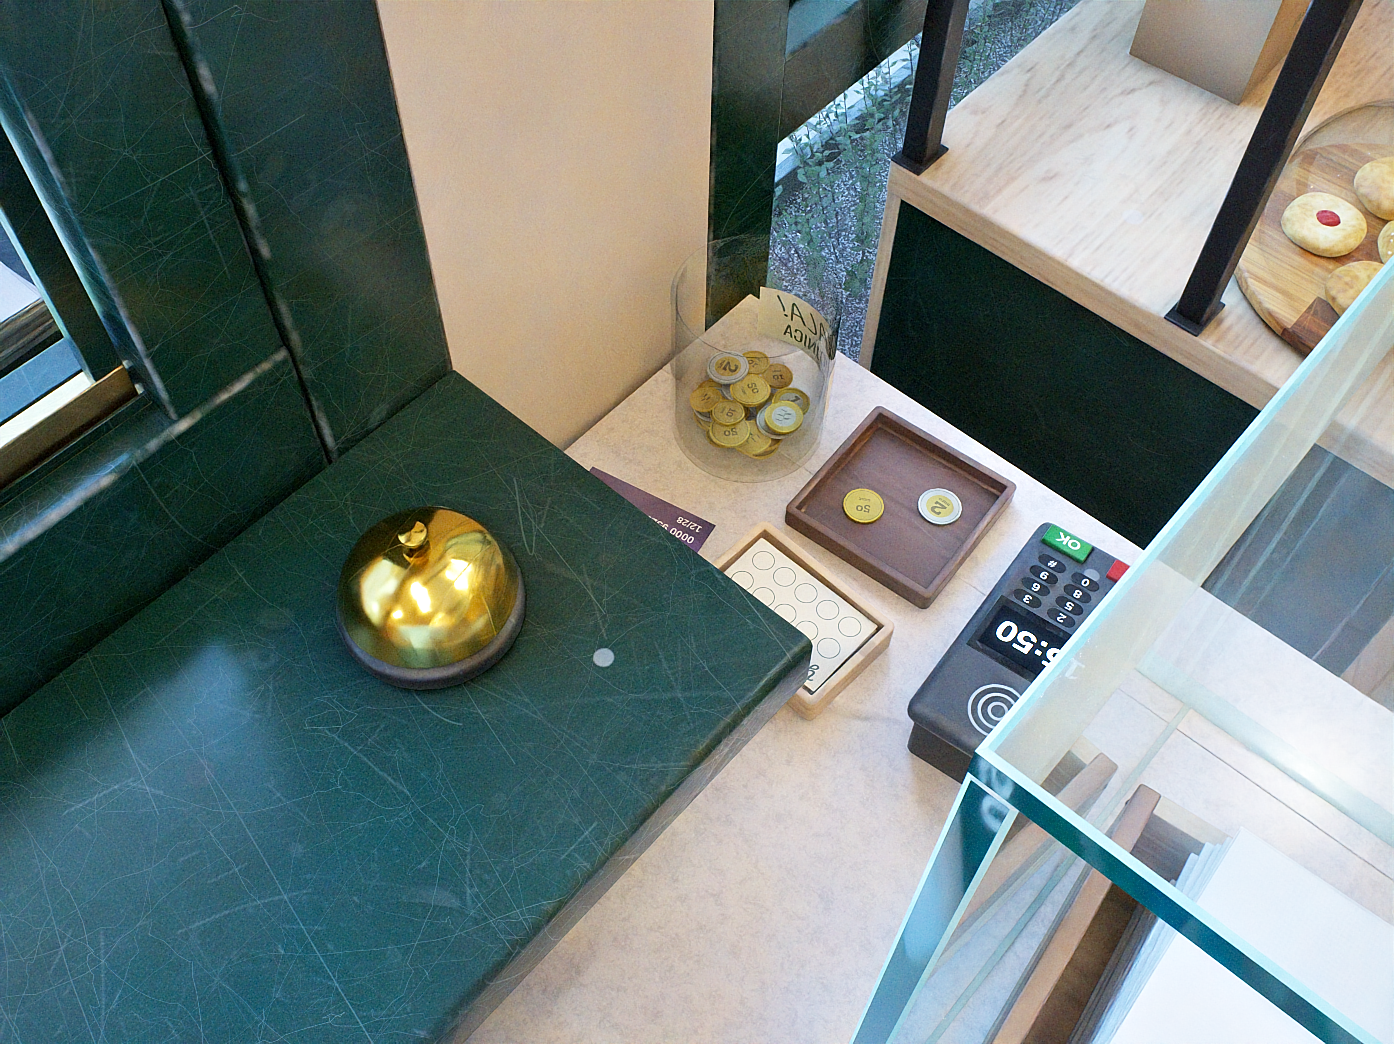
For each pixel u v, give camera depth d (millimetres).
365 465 677
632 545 653
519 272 709
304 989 537
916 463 837
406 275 640
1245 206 798
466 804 580
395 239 619
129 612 633
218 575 641
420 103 582
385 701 606
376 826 574
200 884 560
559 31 624
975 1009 663
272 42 504
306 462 670
